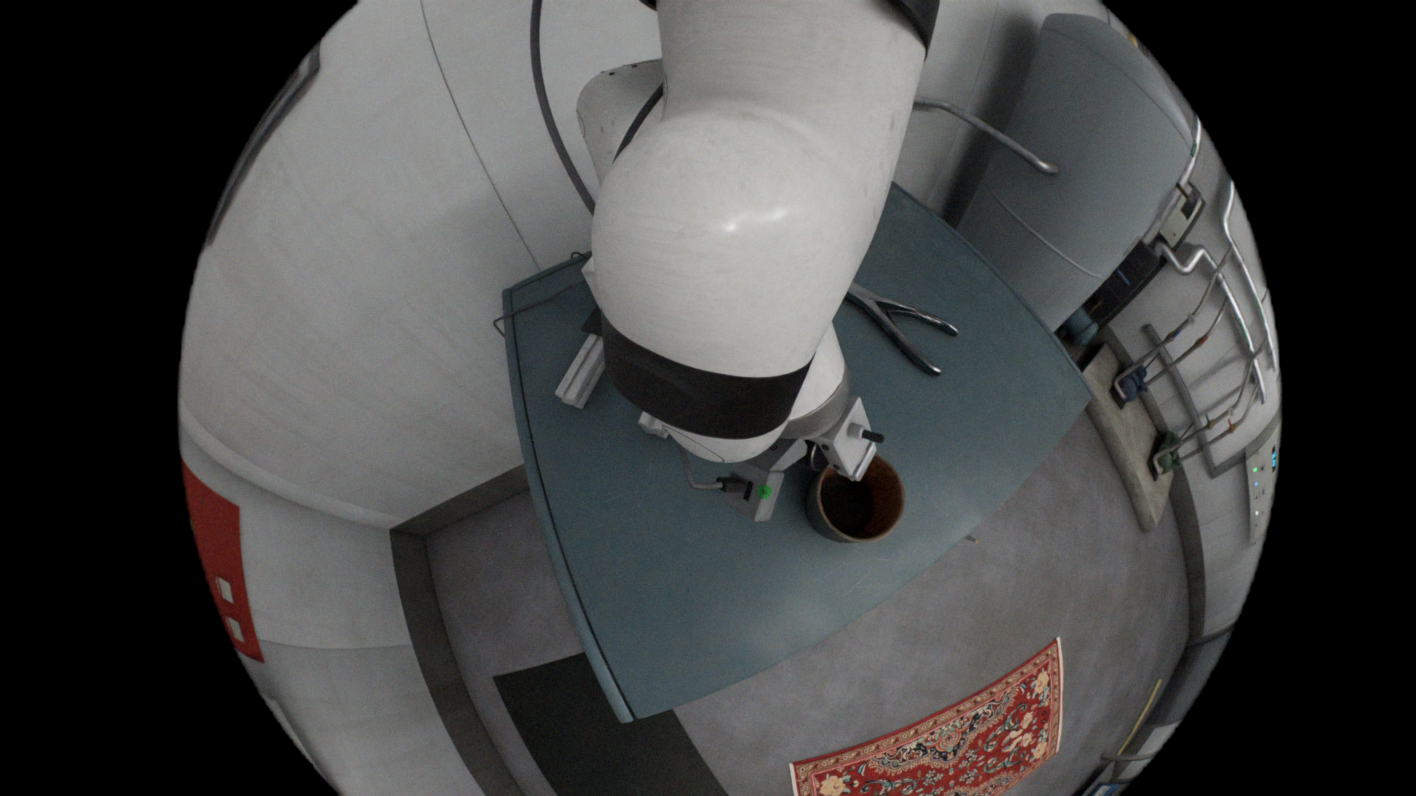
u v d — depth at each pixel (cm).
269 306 21.3
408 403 62.8
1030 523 121.5
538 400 40.9
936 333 45.0
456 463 92.6
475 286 52.1
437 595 109.8
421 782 32.2
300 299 27.0
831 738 89.3
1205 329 64.0
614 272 7.4
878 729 89.2
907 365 42.5
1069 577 106.7
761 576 32.0
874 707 94.0
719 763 85.8
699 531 34.0
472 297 53.6
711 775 82.7
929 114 57.8
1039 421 38.5
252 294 16.0
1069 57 19.2
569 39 25.7
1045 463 133.8
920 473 36.1
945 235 56.3
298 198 15.8
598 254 7.7
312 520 58.4
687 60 5.6
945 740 81.4
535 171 41.3
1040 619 100.4
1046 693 80.9
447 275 46.7
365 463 66.5
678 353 8.7
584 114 19.1
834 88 5.4
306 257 23.7
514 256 52.1
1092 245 46.8
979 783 64.4
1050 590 105.8
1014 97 53.9
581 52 28.3
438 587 111.6
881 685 98.0
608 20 25.4
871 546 32.9
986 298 48.8
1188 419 92.0
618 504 35.2
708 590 31.4
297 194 15.2
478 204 40.3
